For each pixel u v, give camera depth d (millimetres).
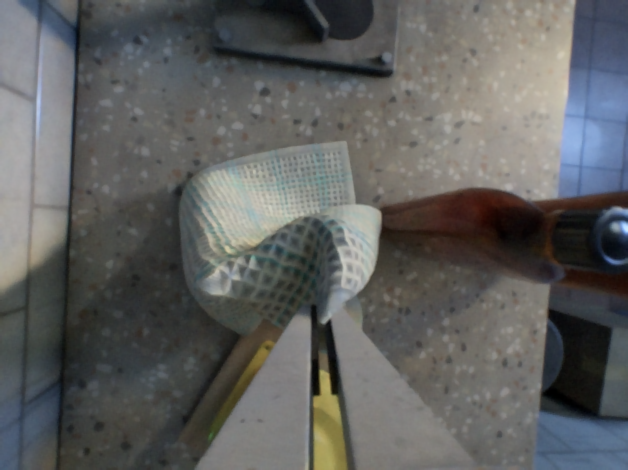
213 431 276
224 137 305
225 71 303
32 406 264
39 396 271
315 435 226
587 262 122
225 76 303
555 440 701
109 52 289
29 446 263
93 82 288
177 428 308
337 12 302
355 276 103
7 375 237
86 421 298
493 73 337
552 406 848
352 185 319
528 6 340
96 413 299
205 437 294
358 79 319
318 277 123
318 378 64
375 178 325
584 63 1304
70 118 286
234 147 306
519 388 354
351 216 192
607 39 1313
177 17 295
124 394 301
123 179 294
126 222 296
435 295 338
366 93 321
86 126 289
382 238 328
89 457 299
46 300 271
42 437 277
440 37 328
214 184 263
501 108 340
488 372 349
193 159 302
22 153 237
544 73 345
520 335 352
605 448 685
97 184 292
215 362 311
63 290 292
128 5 290
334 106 317
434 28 327
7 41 219
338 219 125
